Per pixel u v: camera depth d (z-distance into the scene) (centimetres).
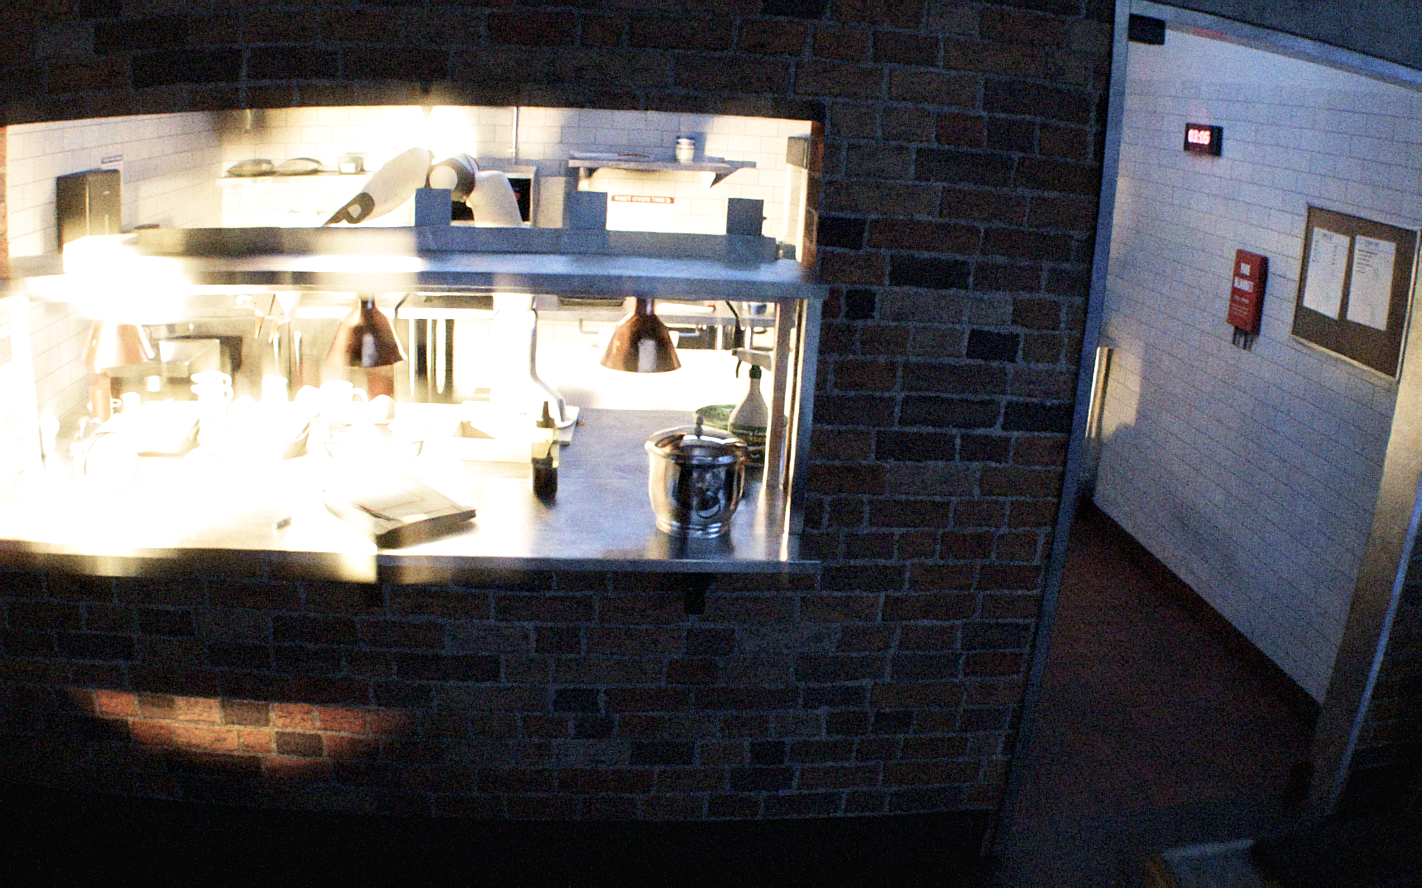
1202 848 112.9
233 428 264.4
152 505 220.7
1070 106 225.1
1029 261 235.0
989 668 265.4
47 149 305.3
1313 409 356.8
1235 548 406.7
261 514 220.9
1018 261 234.7
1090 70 223.0
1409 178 298.1
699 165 497.7
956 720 269.0
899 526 250.8
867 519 249.3
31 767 245.6
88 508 216.0
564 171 520.4
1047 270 236.1
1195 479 438.8
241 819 255.6
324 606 241.2
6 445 225.4
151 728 245.8
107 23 195.6
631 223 531.5
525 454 261.3
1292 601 366.7
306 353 464.2
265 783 253.6
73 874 238.9
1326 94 338.1
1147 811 303.6
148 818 252.9
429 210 229.6
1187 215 442.0
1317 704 345.4
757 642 255.7
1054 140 227.1
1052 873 276.4
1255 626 389.9
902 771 271.8
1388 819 116.1
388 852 262.7
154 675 241.6
